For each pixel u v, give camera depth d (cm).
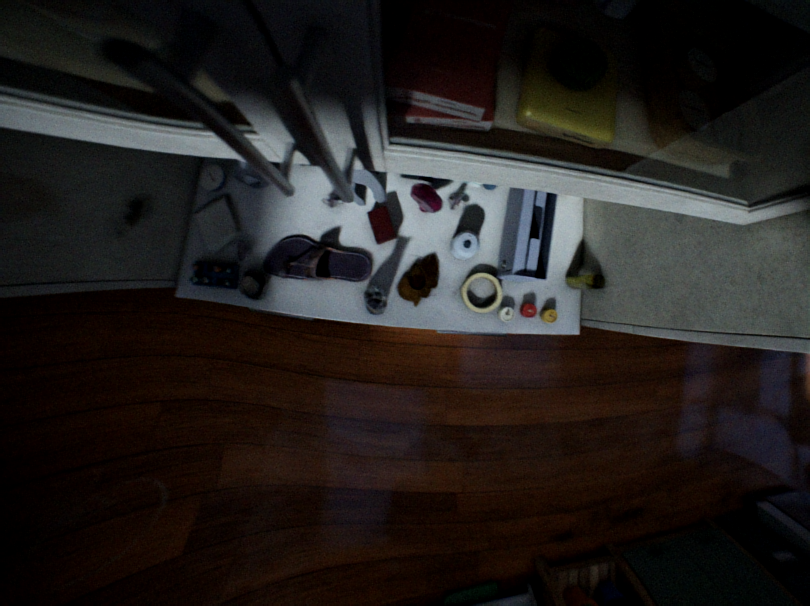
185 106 12.7
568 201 103.4
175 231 69.7
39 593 118.1
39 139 47.3
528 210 82.5
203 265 71.9
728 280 50.5
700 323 55.3
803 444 227.1
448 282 91.2
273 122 23.9
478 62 32.2
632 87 44.2
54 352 124.3
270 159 32.0
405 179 92.2
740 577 152.6
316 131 16.8
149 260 62.9
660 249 68.8
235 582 127.4
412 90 30.1
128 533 122.5
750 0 14.2
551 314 94.3
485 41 32.8
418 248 90.5
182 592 124.0
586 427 182.2
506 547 158.7
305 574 133.1
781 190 36.3
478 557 153.9
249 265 77.8
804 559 168.9
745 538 176.8
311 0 12.3
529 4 42.2
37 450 120.6
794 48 37.2
